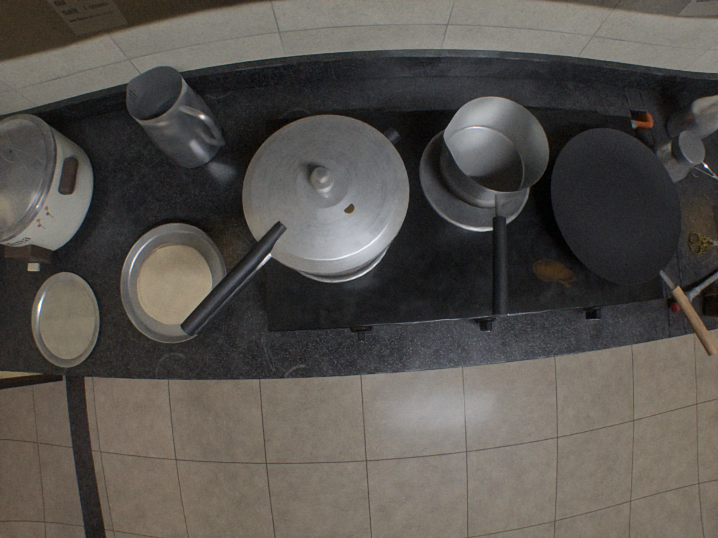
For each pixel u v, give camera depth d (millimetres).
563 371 1527
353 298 636
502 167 622
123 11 516
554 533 1423
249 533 1437
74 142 765
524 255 644
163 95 663
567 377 1523
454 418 1506
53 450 1475
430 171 663
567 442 1484
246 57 698
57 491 1446
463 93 770
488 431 1497
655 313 705
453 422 1504
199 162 733
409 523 1445
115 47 595
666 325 702
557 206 603
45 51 558
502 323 706
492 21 627
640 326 702
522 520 1437
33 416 1496
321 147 479
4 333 704
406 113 680
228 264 724
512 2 574
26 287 719
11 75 597
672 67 708
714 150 758
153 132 606
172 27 580
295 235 468
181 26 582
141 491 1457
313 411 1513
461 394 1519
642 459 1462
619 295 634
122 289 683
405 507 1455
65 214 651
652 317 704
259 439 1497
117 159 756
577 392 1513
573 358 1534
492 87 773
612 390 1511
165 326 685
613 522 1422
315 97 770
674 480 1441
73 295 715
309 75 749
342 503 1459
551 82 776
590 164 621
